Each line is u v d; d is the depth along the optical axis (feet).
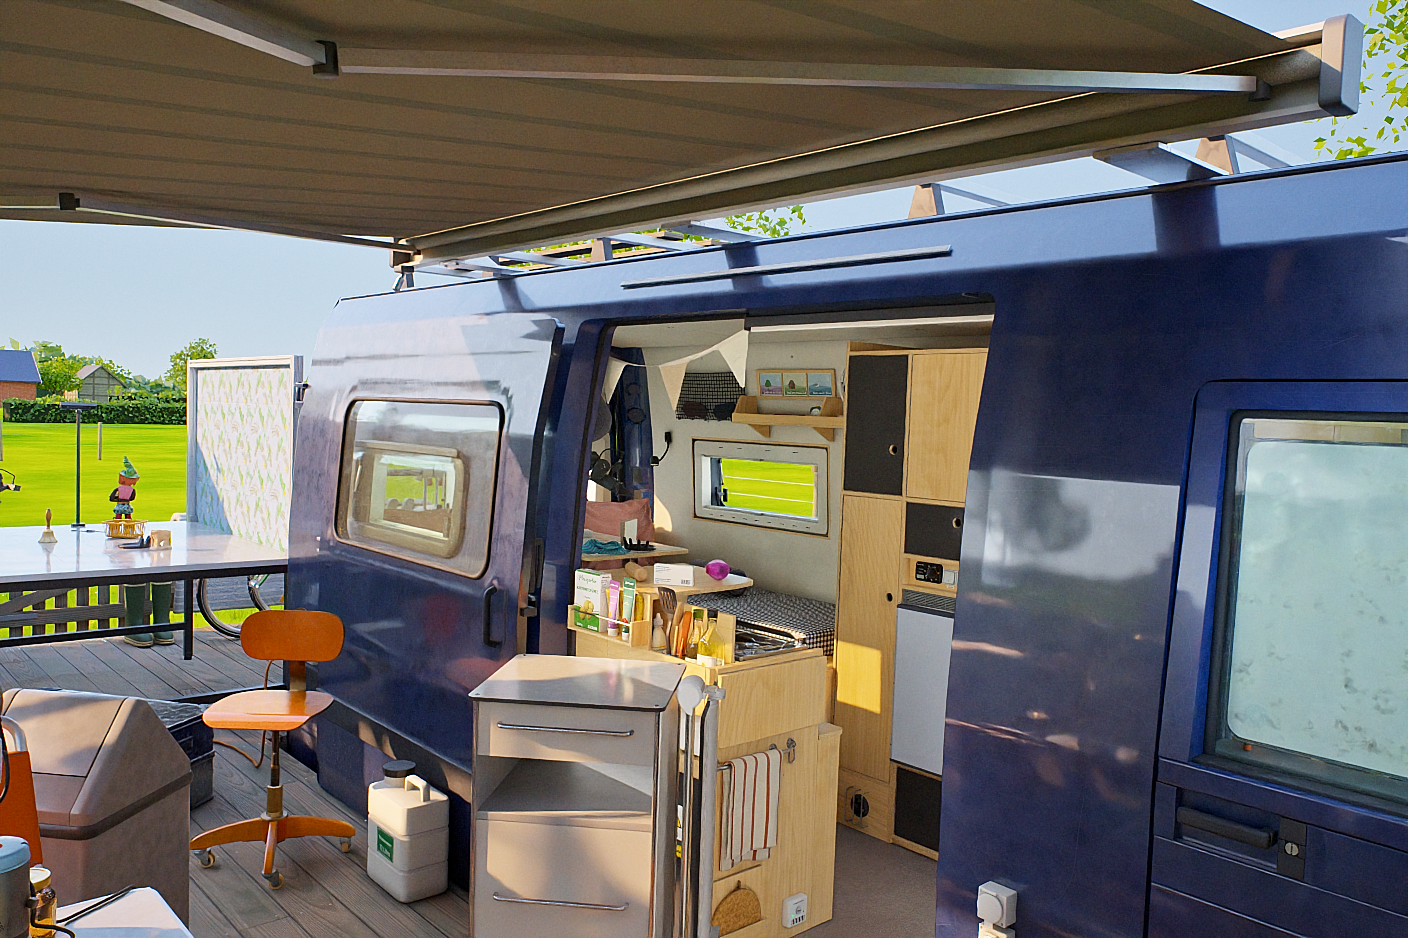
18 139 6.374
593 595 10.290
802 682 9.982
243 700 11.461
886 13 4.500
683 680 8.346
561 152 7.356
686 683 8.249
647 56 5.042
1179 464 5.922
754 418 15.871
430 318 12.949
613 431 19.023
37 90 5.281
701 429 17.605
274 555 16.077
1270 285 5.756
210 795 13.204
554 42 4.759
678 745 8.993
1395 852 5.042
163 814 8.059
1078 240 6.738
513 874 7.946
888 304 8.050
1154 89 5.315
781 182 8.130
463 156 7.396
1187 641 5.844
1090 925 6.183
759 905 9.792
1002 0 4.382
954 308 7.550
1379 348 5.309
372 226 11.280
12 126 6.052
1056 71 5.164
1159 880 5.890
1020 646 6.558
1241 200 6.101
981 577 6.796
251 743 15.412
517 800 8.193
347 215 10.280
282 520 16.487
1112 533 6.172
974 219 7.508
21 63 4.783
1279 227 5.822
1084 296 6.558
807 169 7.749
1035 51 5.193
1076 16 4.643
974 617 6.814
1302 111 5.287
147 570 14.600
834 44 4.948
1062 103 6.226
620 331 15.965
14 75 4.989
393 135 6.584
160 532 16.182
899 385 12.429
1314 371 5.508
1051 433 6.535
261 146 6.831
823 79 4.918
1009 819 6.582
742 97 5.943
